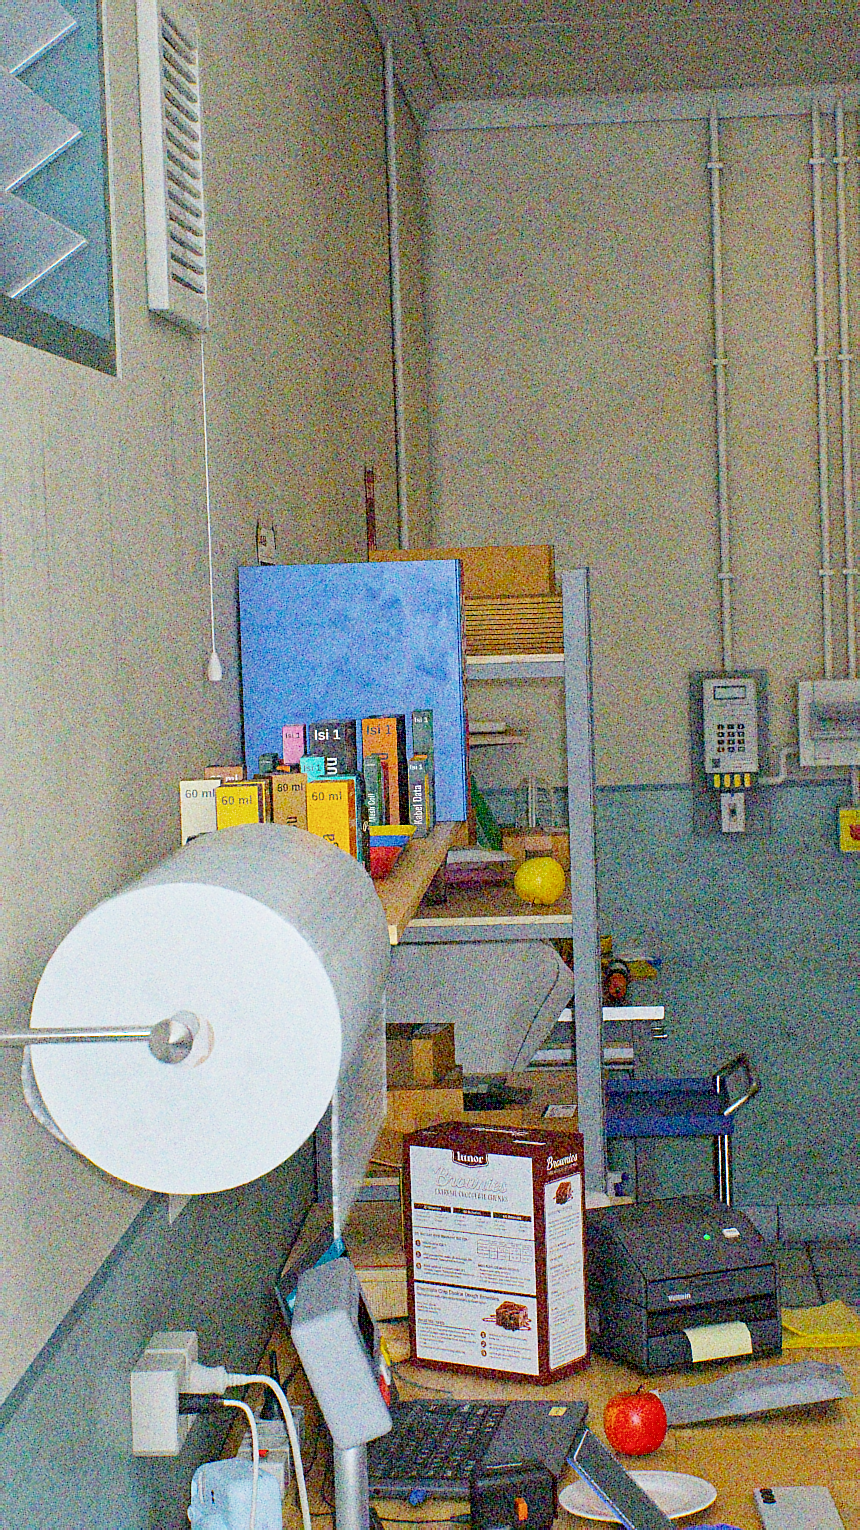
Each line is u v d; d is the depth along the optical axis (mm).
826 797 7903
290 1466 3215
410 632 3700
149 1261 2892
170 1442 2766
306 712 3714
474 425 7892
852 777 7873
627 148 7820
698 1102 6240
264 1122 2119
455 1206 3608
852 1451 3254
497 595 4859
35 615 2412
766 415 7845
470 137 7842
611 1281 3631
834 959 7930
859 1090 7950
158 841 3026
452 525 7913
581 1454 2291
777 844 7919
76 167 2835
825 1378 3395
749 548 7871
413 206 7541
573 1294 3598
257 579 3707
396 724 3581
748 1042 7959
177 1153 2125
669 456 7867
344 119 5538
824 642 7858
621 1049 6600
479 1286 3596
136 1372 2770
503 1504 2962
